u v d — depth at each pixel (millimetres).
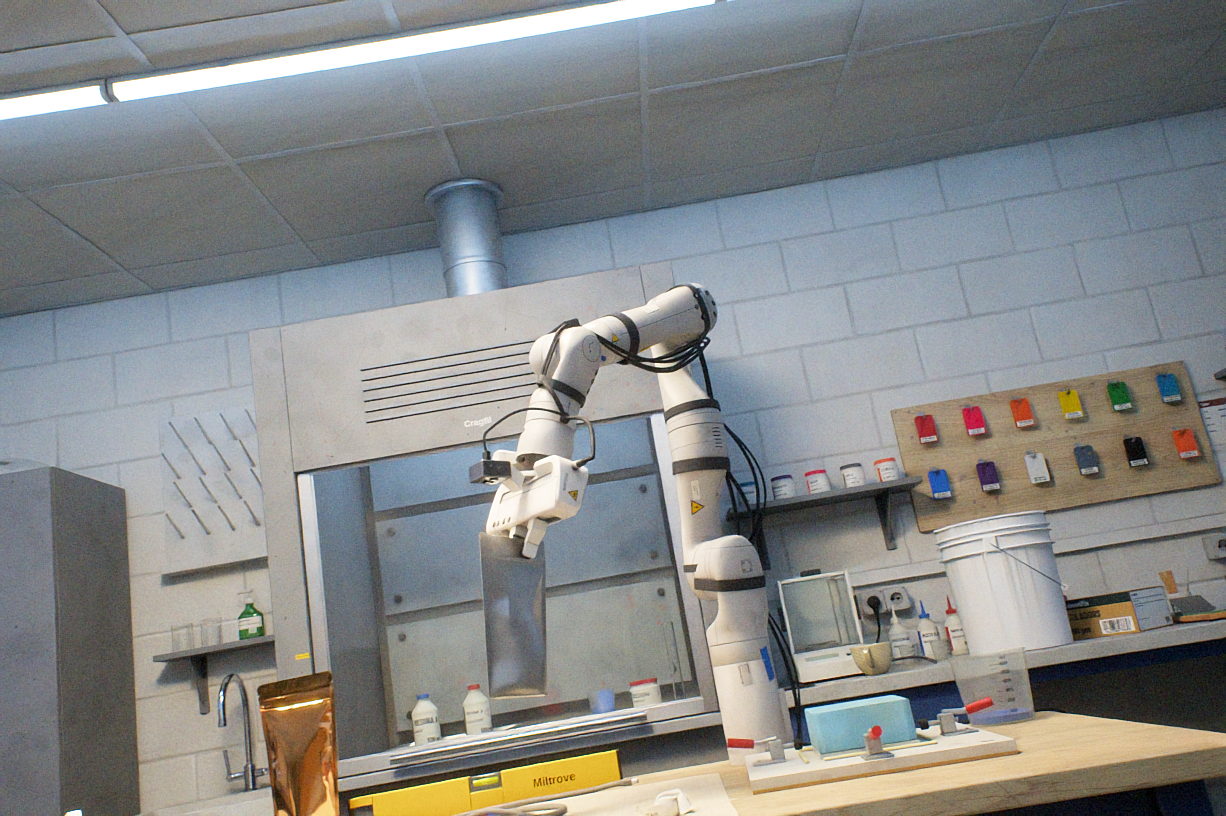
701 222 3812
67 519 3248
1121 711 3379
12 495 3186
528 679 1292
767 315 3722
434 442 2868
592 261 3793
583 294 2950
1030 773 1057
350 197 3372
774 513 3550
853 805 1055
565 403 1438
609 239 3813
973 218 3776
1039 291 3705
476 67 2796
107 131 2816
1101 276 3710
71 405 3738
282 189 3254
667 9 2606
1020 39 3142
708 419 1669
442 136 3095
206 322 3792
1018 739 1330
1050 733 1340
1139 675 3403
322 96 2811
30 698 3048
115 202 3175
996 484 3499
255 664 3509
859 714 1309
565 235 3820
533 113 3056
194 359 3761
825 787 1180
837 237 3779
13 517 3170
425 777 2727
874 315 3708
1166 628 2857
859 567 3509
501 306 2951
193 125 2849
